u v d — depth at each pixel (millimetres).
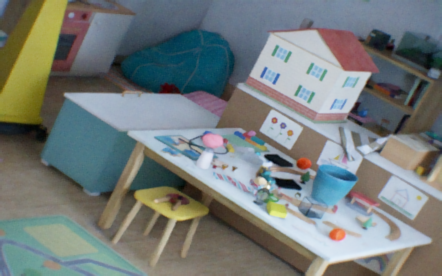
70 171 5509
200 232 5462
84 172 5447
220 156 5023
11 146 5729
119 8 7147
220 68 7497
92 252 4857
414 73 6722
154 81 7338
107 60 7261
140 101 5772
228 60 7563
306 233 4454
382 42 6958
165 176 5751
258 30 7874
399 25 7161
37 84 5767
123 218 5323
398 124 6956
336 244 4454
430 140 6707
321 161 5250
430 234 4898
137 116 5523
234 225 5590
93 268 4714
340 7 7439
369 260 5099
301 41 5335
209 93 7451
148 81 7353
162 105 5829
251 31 7913
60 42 6979
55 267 4610
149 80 7351
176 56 7692
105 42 7144
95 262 4774
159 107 5780
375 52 6892
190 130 5239
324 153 5238
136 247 5061
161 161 4910
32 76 5728
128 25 7191
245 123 5528
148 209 5526
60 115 5543
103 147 5359
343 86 5291
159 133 5053
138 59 7507
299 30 5356
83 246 4885
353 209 4919
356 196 4905
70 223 5067
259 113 5472
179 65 7628
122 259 4888
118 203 5091
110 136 5328
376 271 5077
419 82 6842
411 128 6828
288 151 5369
